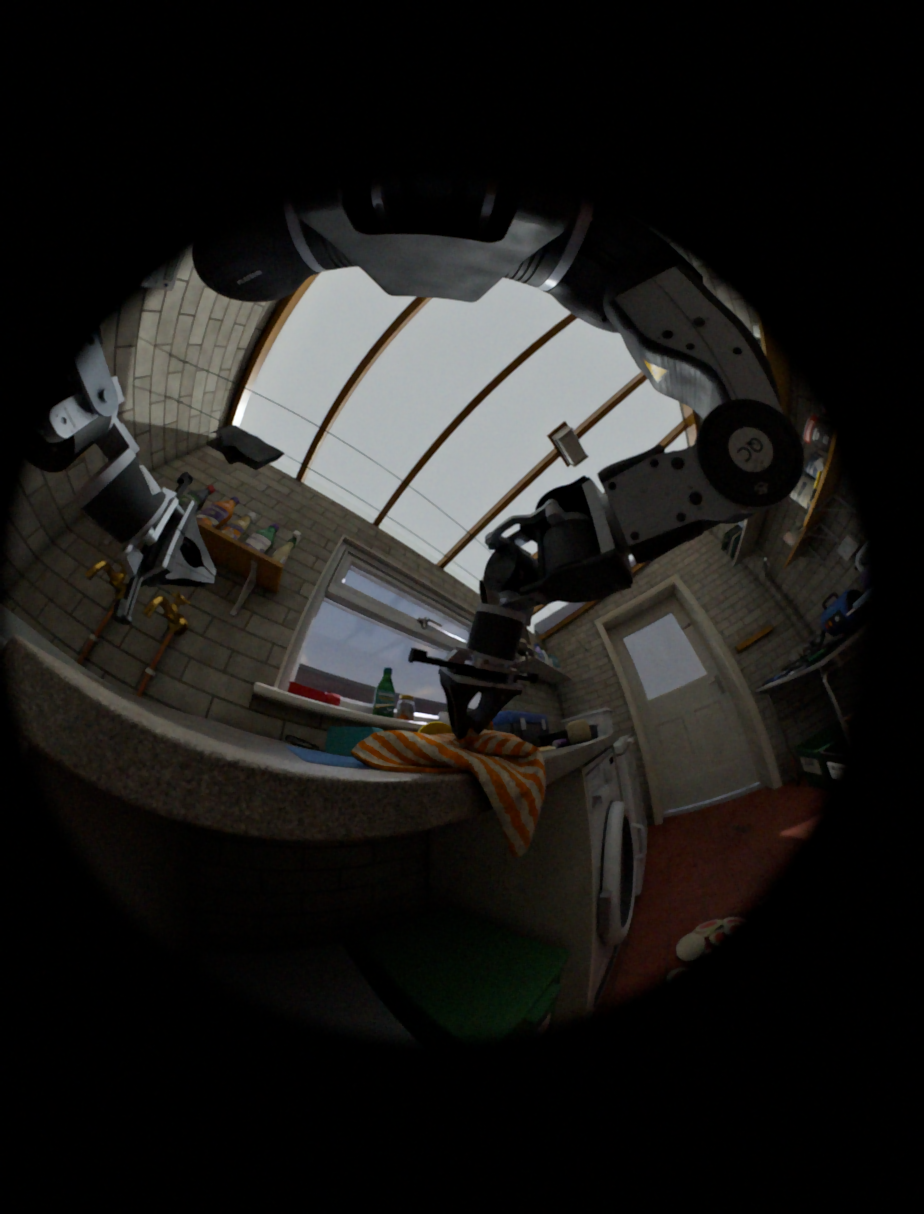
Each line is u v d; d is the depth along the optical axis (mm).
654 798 829
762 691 440
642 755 1089
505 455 1066
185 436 436
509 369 662
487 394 767
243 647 506
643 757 1074
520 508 1326
